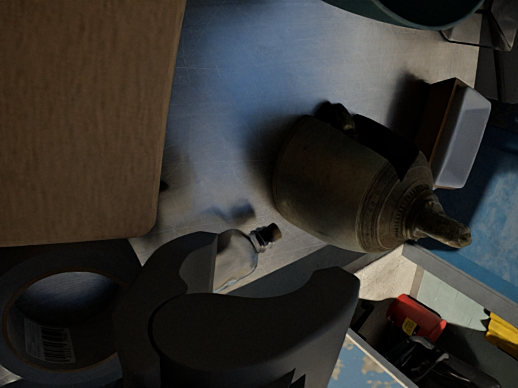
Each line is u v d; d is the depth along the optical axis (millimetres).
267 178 287
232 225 286
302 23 245
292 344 117
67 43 84
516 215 1528
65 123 93
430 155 352
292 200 274
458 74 389
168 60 103
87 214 108
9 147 86
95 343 224
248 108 250
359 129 325
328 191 244
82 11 83
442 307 2507
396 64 318
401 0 186
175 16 98
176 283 141
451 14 162
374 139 321
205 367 101
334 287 162
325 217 252
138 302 125
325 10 250
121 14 89
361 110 316
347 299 152
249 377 106
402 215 231
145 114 106
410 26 138
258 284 1650
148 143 110
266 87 251
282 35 240
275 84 254
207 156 248
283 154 275
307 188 257
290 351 114
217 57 221
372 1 122
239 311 130
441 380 1838
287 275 1743
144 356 101
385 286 2442
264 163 279
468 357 2380
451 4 169
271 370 110
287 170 271
